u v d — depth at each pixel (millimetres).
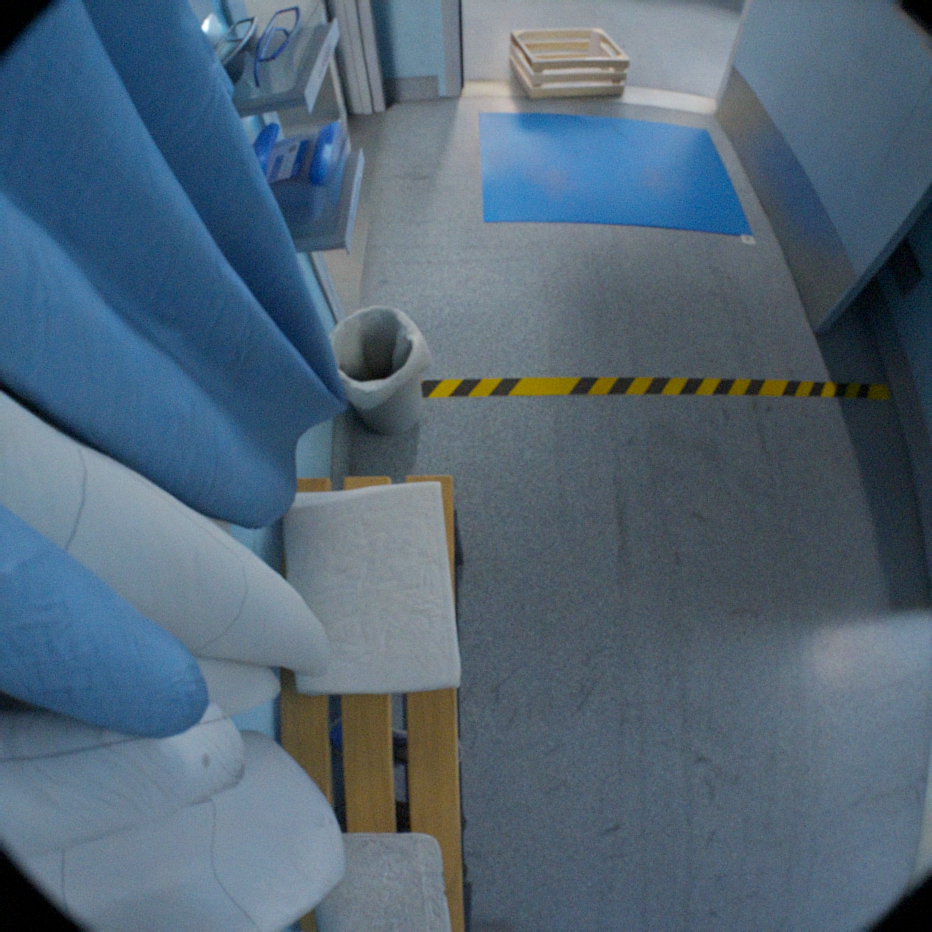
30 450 179
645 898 1001
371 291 1564
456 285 1567
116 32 212
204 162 343
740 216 1682
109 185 250
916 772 1043
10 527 133
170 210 304
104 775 174
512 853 1064
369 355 1305
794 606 1251
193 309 392
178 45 253
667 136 1822
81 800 151
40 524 182
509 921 991
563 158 1756
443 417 1430
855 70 953
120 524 239
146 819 198
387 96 1883
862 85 952
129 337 301
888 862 939
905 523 1313
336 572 791
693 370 1475
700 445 1401
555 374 1469
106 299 305
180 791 230
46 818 123
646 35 2147
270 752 538
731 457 1389
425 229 1642
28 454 176
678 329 1519
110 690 165
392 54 1686
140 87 260
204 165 346
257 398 560
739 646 1224
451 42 1641
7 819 102
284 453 651
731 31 2256
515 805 1109
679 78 1996
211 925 265
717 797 1092
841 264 1302
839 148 1163
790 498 1349
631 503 1352
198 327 415
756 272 1600
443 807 733
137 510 258
